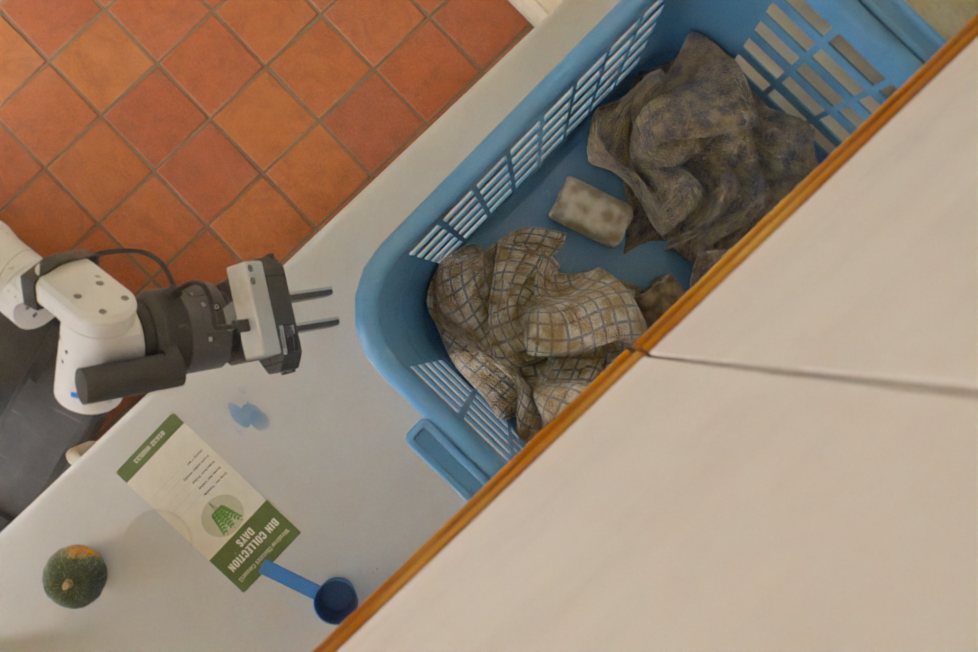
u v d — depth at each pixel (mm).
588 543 506
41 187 2216
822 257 600
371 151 2226
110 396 983
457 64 2232
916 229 508
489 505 753
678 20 1227
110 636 1292
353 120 2228
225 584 1295
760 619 318
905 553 286
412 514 1300
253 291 1016
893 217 555
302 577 1259
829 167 762
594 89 1208
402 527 1299
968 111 613
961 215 474
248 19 2230
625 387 722
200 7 2229
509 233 1257
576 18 1319
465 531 744
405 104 2230
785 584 323
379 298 1079
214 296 1063
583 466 635
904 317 427
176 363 1014
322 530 1298
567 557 514
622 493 529
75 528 1295
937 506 292
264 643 1293
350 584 1268
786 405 450
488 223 1302
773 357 519
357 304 1070
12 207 2214
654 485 500
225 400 1301
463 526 754
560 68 1075
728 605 341
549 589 495
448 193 1070
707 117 1224
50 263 1009
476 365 1251
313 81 2229
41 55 2225
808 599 305
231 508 1297
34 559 1293
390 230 1309
